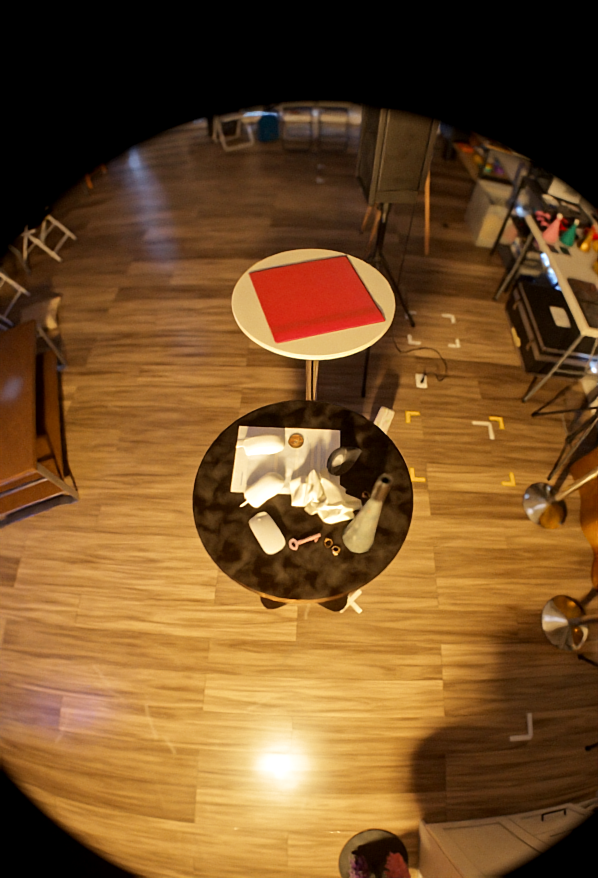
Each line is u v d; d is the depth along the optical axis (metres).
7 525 1.998
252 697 1.727
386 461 1.008
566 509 2.130
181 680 1.742
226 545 0.906
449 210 3.360
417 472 2.207
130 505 2.071
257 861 1.449
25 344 1.961
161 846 1.447
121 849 1.418
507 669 1.803
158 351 2.506
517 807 1.551
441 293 2.827
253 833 1.498
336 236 3.077
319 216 3.202
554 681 1.781
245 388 2.399
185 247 2.977
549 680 1.783
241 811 1.534
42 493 1.908
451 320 2.710
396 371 2.493
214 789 1.565
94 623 1.822
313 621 1.869
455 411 2.385
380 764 1.631
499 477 2.214
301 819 1.530
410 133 1.215
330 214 3.222
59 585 1.885
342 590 0.874
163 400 2.348
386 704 1.733
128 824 1.475
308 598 0.864
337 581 0.881
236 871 1.424
